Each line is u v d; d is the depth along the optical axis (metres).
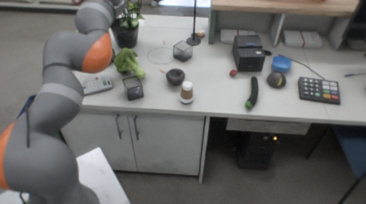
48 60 0.943
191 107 1.353
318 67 1.582
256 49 1.506
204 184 1.881
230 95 1.415
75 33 1.010
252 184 1.888
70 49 0.975
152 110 1.353
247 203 1.796
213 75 1.518
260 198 1.821
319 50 1.695
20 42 2.961
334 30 1.718
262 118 1.343
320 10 1.511
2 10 3.396
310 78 1.457
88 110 1.444
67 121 0.924
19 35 3.050
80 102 0.945
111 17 1.180
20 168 0.752
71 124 1.536
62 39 0.979
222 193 1.840
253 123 1.397
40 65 2.707
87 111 1.450
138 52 1.648
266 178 1.920
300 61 1.617
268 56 1.644
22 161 0.755
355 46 1.704
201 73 1.528
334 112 1.348
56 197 0.835
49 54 0.951
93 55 0.999
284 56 1.647
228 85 1.466
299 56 1.650
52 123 0.884
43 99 0.869
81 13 1.101
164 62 1.588
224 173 1.941
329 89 1.416
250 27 1.798
